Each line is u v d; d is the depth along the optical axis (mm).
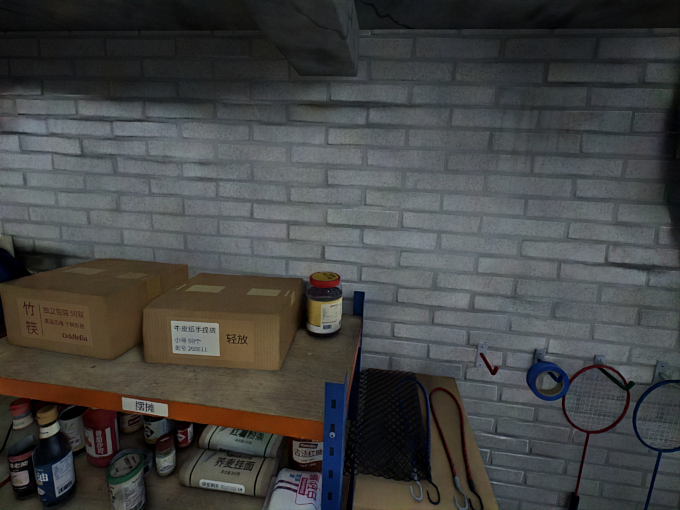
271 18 569
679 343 883
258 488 753
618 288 876
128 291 701
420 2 704
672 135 798
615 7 686
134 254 1046
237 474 770
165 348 664
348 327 882
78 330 673
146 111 956
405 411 798
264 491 752
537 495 1014
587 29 780
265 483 756
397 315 970
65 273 776
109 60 945
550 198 859
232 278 858
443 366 979
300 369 676
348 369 684
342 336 829
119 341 687
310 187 934
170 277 831
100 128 984
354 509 561
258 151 936
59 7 806
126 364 663
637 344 897
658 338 886
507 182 865
